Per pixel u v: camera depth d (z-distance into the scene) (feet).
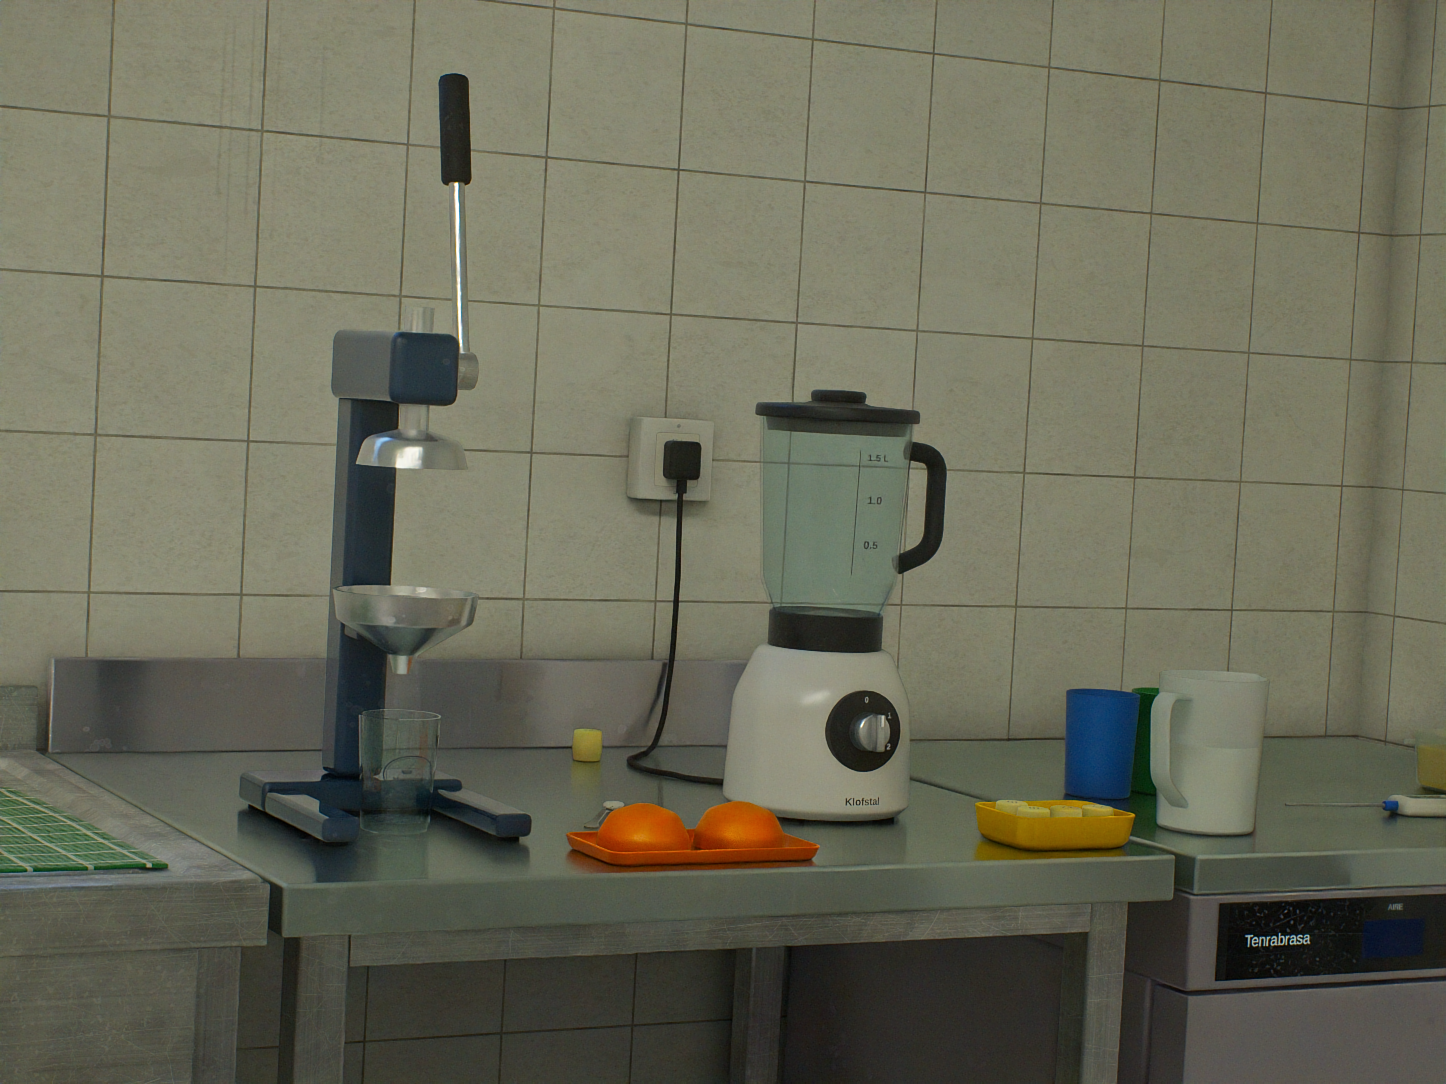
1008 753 10.194
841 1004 9.867
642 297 9.785
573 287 9.665
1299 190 11.029
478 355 9.526
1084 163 10.568
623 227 9.733
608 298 9.727
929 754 10.043
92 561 8.983
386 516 8.006
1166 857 8.083
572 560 9.739
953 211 10.326
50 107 8.817
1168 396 10.820
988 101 10.359
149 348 9.015
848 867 7.608
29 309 8.834
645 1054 10.010
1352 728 11.348
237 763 8.884
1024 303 10.494
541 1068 9.830
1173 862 8.094
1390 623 11.208
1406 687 11.118
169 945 6.766
